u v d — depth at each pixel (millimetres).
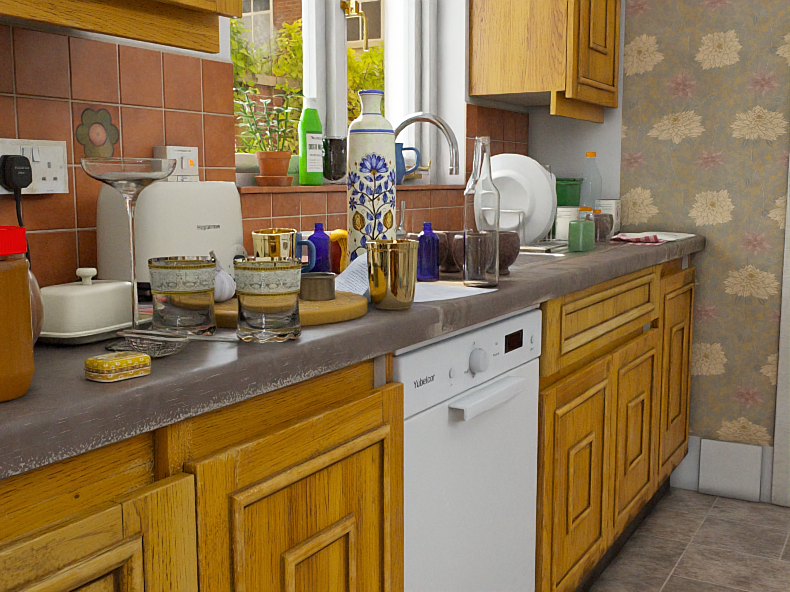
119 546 852
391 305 1318
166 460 938
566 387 1977
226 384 939
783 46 2905
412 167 2780
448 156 2942
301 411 1176
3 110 1429
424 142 2916
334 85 2429
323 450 1151
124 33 1259
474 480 1605
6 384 772
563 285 1843
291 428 1088
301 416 1177
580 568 2151
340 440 1186
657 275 2634
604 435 2240
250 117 2040
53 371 907
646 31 3115
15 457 719
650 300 2590
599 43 2952
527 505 1847
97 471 881
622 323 2319
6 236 764
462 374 1524
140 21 1284
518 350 1740
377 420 1267
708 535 2803
